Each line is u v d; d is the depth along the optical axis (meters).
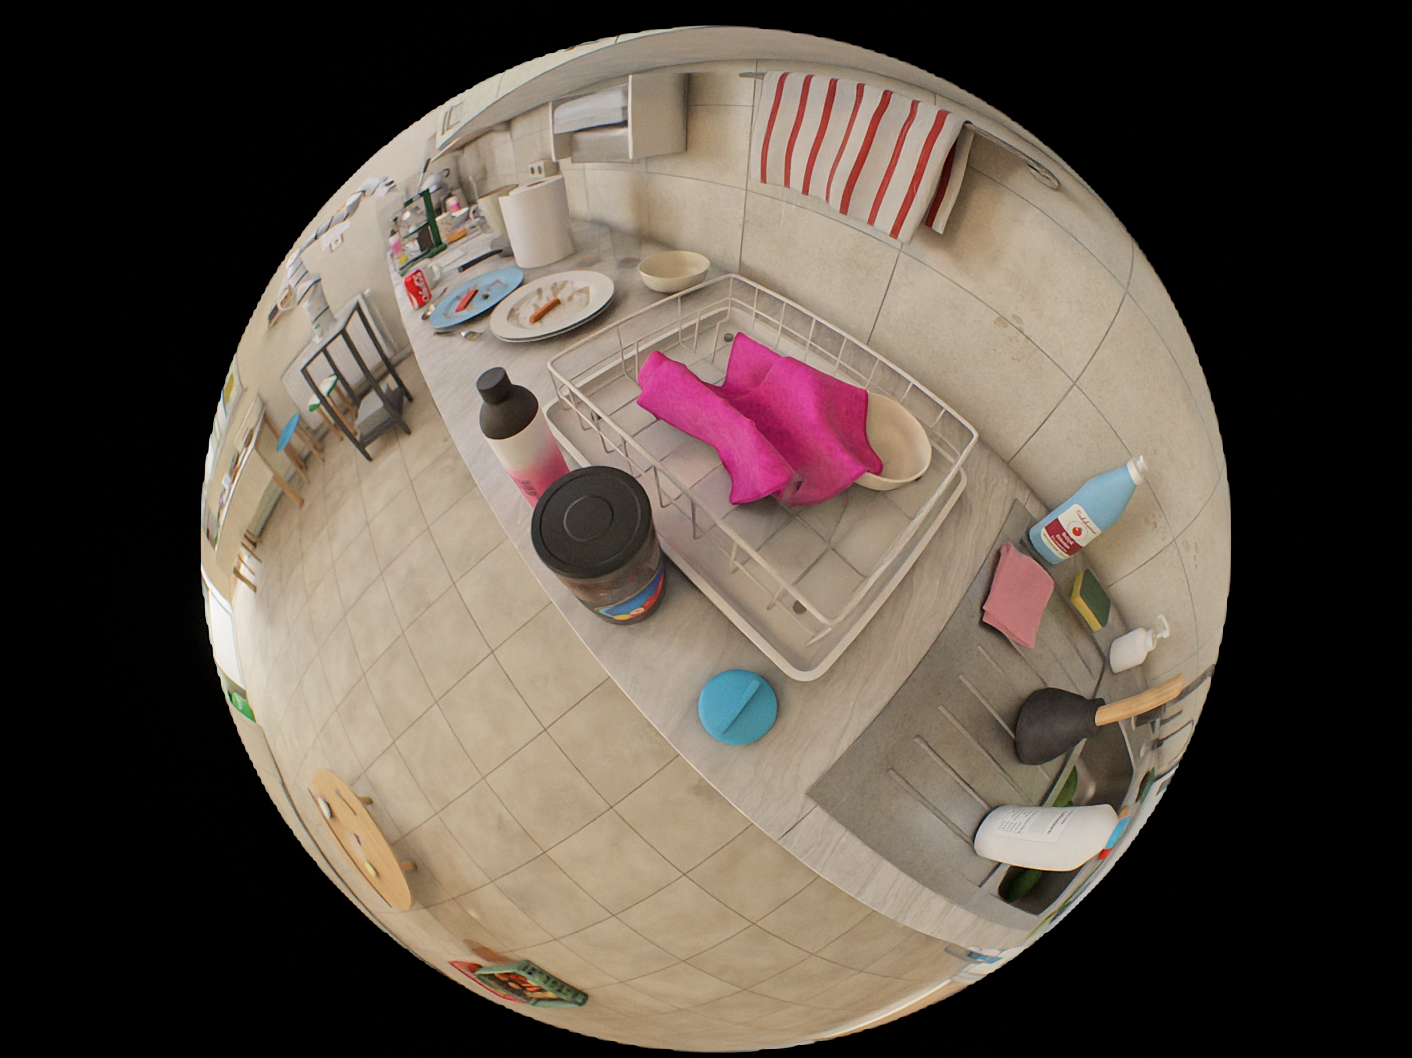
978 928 0.187
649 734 1.128
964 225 0.291
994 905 0.205
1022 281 0.286
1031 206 0.179
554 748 1.085
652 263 0.615
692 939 0.785
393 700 1.074
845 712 0.351
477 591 1.292
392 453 1.561
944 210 0.265
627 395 0.503
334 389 1.377
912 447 0.428
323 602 1.194
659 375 0.406
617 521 0.257
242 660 0.798
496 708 1.122
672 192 0.584
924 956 0.608
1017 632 0.371
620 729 1.129
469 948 0.525
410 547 1.349
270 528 1.328
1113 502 0.279
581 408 0.493
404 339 1.816
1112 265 0.125
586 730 1.120
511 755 1.058
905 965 0.599
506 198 0.510
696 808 1.030
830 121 0.234
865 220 0.345
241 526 0.798
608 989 0.576
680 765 1.090
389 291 1.430
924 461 0.397
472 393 0.515
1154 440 0.220
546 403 0.502
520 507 0.432
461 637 1.215
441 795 0.945
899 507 0.445
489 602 1.278
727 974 0.686
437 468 1.519
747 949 0.762
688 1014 0.497
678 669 0.366
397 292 0.759
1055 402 0.359
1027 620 0.376
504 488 0.443
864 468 0.375
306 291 0.495
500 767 1.034
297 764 0.723
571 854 0.923
